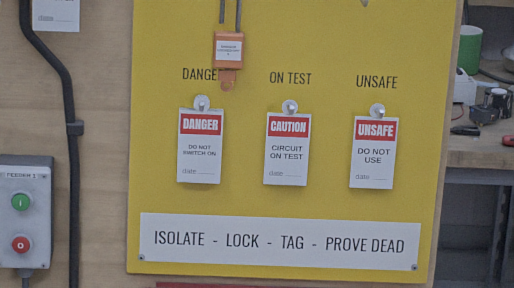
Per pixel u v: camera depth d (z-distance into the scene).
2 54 1.754
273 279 1.871
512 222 3.690
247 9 1.729
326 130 1.786
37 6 1.650
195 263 1.845
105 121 1.788
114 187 1.819
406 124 1.786
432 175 1.811
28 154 1.801
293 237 1.836
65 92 1.754
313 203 1.820
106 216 1.833
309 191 1.814
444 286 3.526
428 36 1.747
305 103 1.773
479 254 3.677
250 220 1.826
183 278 1.867
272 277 1.855
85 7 1.736
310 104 1.773
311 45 1.747
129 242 1.832
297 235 1.835
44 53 1.728
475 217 3.682
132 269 1.846
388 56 1.754
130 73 1.767
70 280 1.847
